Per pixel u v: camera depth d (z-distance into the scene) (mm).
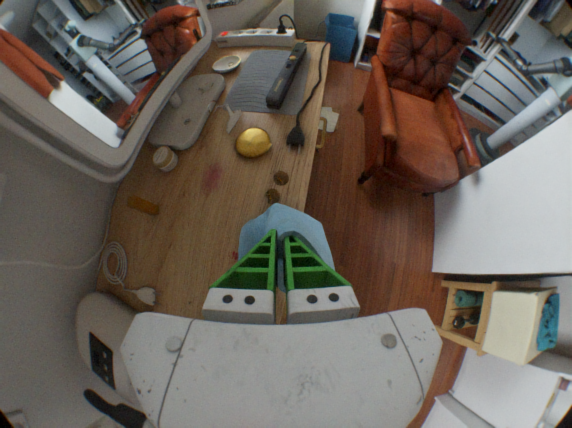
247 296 68
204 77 391
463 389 525
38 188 140
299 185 324
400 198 1093
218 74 390
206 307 62
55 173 174
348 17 1235
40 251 146
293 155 340
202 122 356
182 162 347
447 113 763
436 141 679
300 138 334
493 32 454
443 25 436
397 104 787
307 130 355
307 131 355
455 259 766
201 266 291
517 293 335
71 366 146
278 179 323
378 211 1075
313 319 64
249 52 451
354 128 1245
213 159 344
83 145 157
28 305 96
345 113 1286
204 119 359
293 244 112
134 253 298
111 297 255
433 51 582
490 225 555
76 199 233
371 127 889
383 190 1111
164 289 279
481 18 512
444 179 697
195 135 345
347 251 1019
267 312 62
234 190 325
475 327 784
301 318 64
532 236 302
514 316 306
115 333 185
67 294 199
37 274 133
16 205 96
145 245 302
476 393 404
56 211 186
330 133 1234
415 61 684
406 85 827
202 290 280
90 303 205
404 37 585
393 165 758
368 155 909
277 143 349
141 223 314
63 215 203
